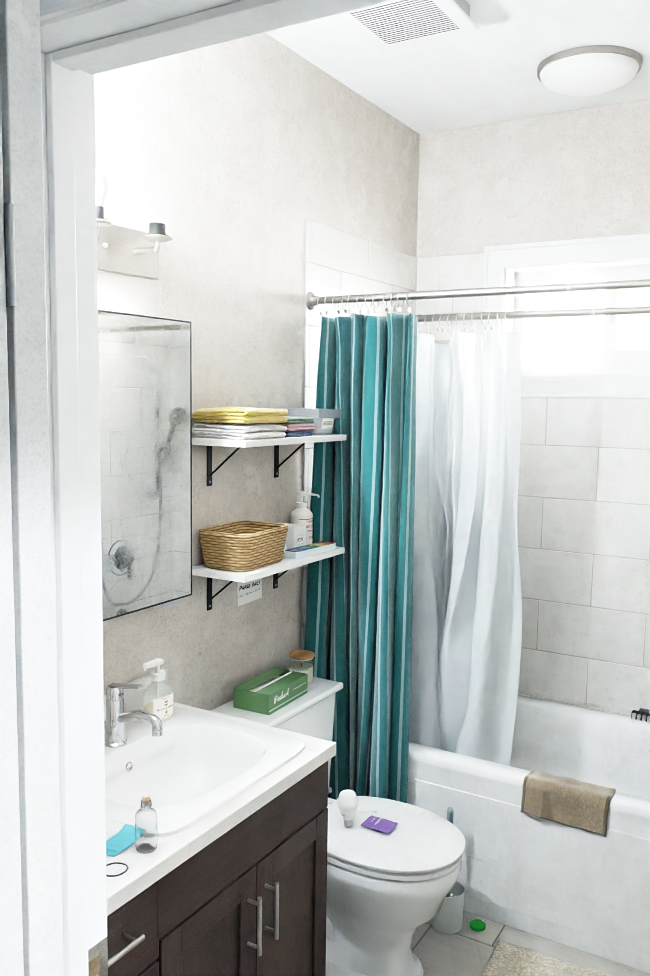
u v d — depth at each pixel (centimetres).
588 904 258.2
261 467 263.9
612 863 253.3
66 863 104.5
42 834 65.9
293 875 193.7
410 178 339.8
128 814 163.7
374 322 264.3
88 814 108.5
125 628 216.7
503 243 330.7
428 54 264.6
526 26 243.8
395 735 277.7
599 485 319.4
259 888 180.4
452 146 337.7
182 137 222.6
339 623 278.9
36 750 64.8
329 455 277.9
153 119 212.9
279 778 182.8
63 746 102.9
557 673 333.9
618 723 315.9
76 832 105.4
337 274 294.2
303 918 199.0
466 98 302.7
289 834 189.6
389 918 232.6
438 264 344.2
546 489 329.7
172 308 223.7
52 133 95.1
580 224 315.4
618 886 253.0
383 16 224.9
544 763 329.3
